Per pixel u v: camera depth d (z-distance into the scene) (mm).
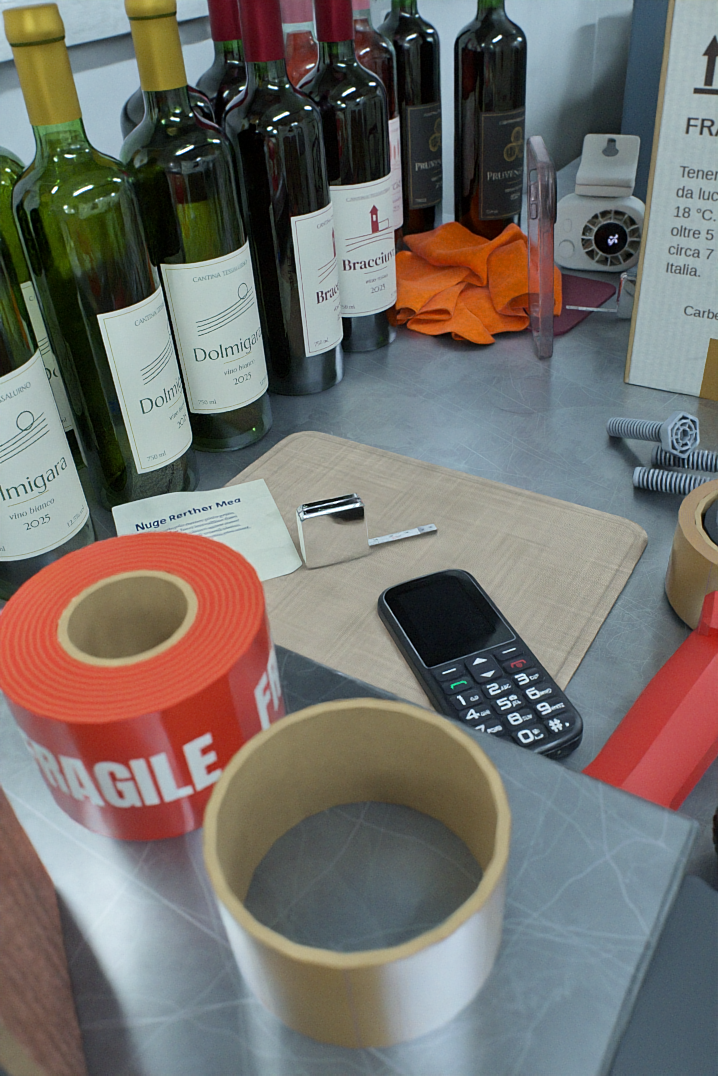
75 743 249
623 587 489
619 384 678
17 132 688
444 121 1273
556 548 516
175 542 307
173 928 254
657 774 346
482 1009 229
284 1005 219
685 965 248
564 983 233
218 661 258
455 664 430
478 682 418
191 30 811
